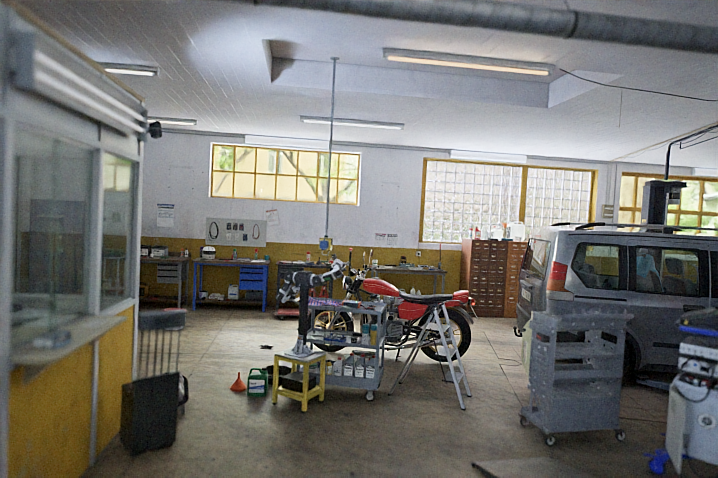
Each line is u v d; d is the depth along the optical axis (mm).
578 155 9060
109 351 3361
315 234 8864
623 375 5238
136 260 3805
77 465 2936
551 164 9401
